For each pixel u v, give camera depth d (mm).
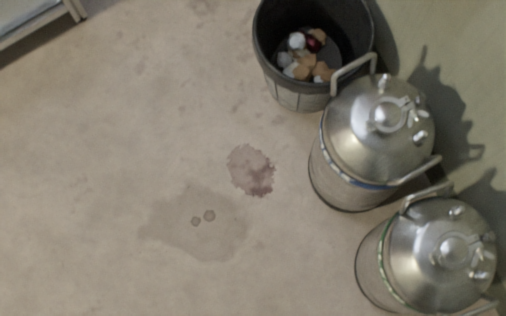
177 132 1967
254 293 1866
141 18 2046
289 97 1818
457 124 1547
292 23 1889
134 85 2000
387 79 1389
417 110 1370
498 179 1458
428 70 1568
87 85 2001
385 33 1729
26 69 2015
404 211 1394
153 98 1990
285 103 1913
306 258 1886
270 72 1646
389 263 1389
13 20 1890
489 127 1387
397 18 1603
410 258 1357
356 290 1865
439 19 1383
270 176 1937
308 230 1903
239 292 1867
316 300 1861
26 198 1929
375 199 1650
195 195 1927
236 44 2024
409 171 1430
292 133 1964
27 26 1897
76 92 1997
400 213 1410
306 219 1910
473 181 1606
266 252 1891
